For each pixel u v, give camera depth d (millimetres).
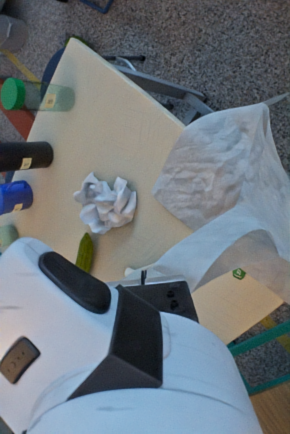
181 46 1254
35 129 775
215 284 554
